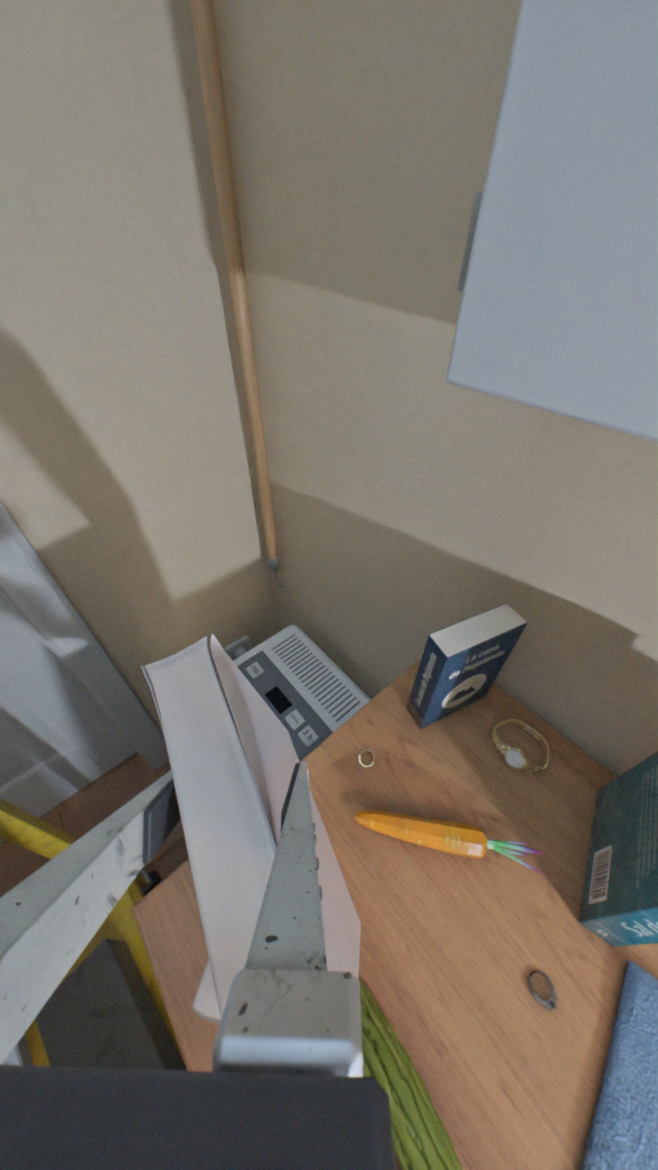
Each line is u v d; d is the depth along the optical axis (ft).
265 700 2.659
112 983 2.106
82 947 0.272
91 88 1.402
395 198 1.212
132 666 3.002
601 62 0.449
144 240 1.722
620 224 0.496
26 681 2.754
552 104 0.495
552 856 1.302
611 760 1.537
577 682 1.496
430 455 1.554
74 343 1.747
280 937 0.219
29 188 1.428
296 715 2.557
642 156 0.457
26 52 1.274
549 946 1.136
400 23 1.005
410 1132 0.828
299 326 1.808
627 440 1.028
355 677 3.147
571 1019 1.030
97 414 1.953
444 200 1.109
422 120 1.063
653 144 0.447
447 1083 0.950
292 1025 0.167
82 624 2.474
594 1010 1.043
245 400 2.460
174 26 1.456
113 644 2.770
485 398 1.275
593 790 1.459
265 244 1.740
